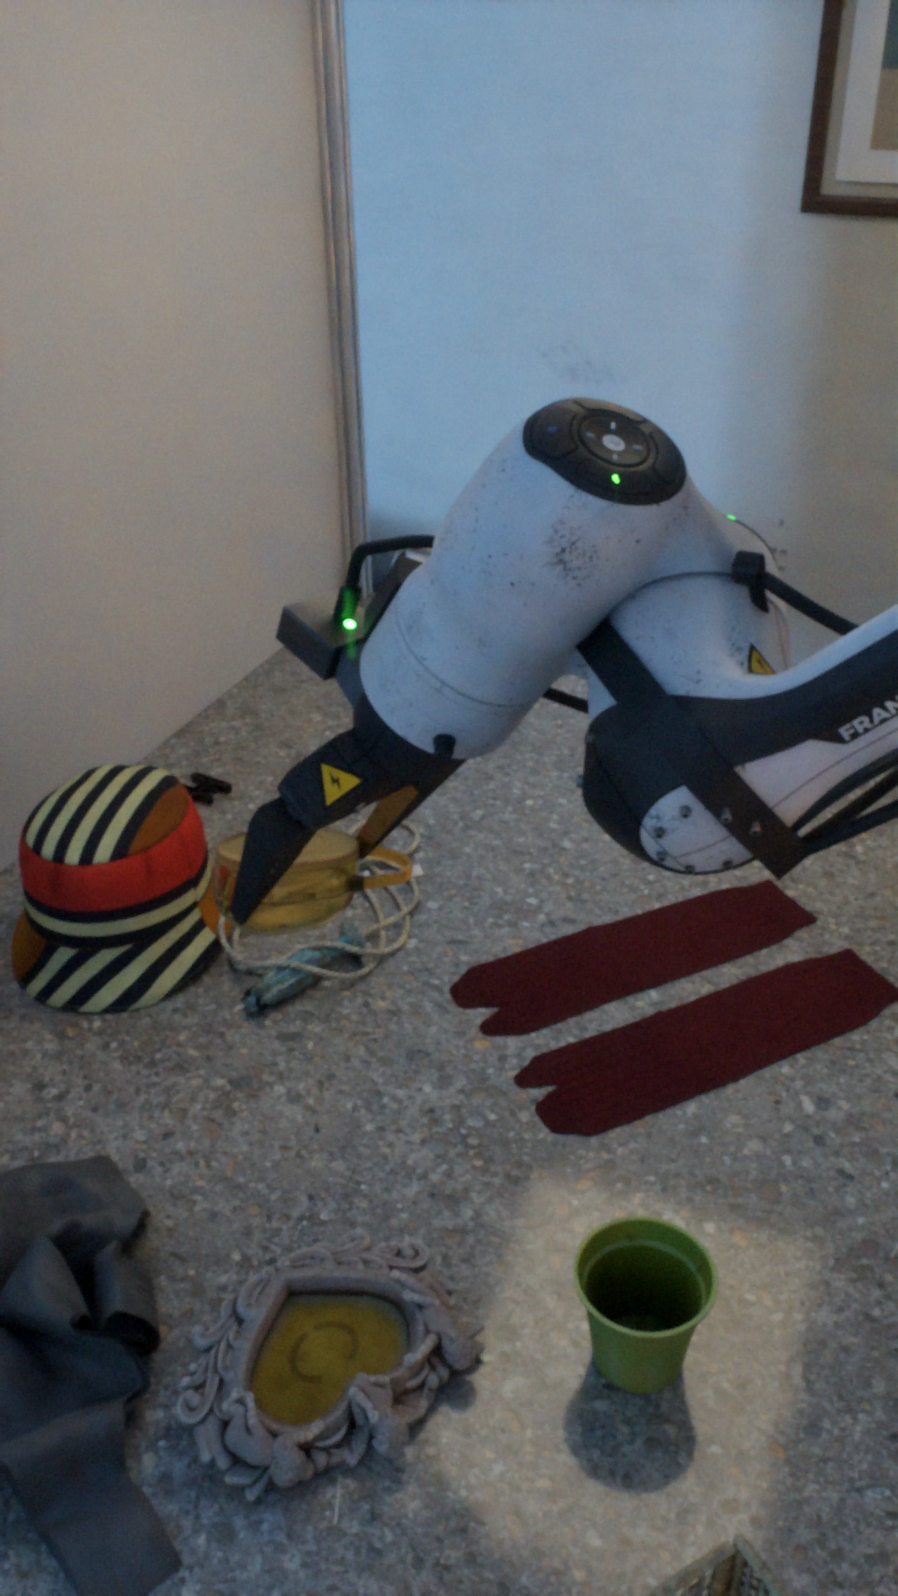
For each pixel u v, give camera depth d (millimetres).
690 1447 859
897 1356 913
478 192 2179
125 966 1222
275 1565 799
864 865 1409
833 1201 1028
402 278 2306
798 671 547
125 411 1452
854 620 2266
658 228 2089
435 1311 902
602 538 560
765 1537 810
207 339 1564
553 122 2078
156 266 1451
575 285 2187
